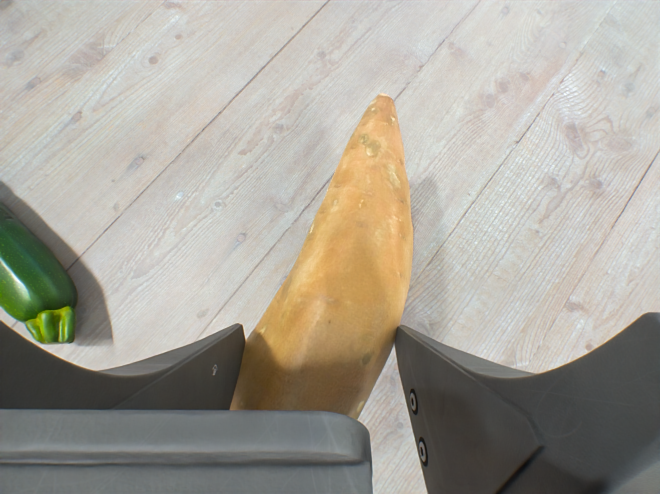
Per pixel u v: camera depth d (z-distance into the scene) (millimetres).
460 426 87
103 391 60
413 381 125
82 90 255
